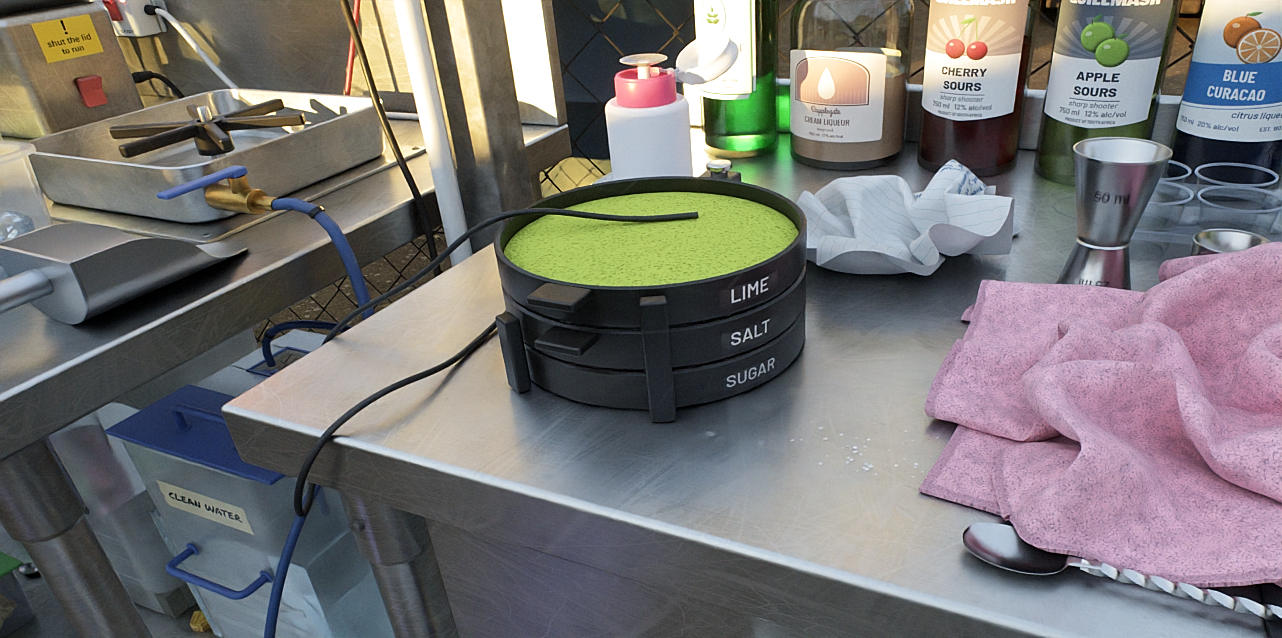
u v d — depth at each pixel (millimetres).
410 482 409
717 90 734
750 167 740
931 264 503
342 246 683
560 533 379
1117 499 320
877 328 482
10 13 880
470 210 801
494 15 727
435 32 718
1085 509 317
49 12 889
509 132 774
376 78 1039
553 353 423
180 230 731
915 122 764
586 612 414
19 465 551
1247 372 380
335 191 810
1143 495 324
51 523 576
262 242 706
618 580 390
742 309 406
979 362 405
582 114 2221
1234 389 388
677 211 490
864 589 318
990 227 500
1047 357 367
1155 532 322
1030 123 724
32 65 881
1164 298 407
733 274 395
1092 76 610
